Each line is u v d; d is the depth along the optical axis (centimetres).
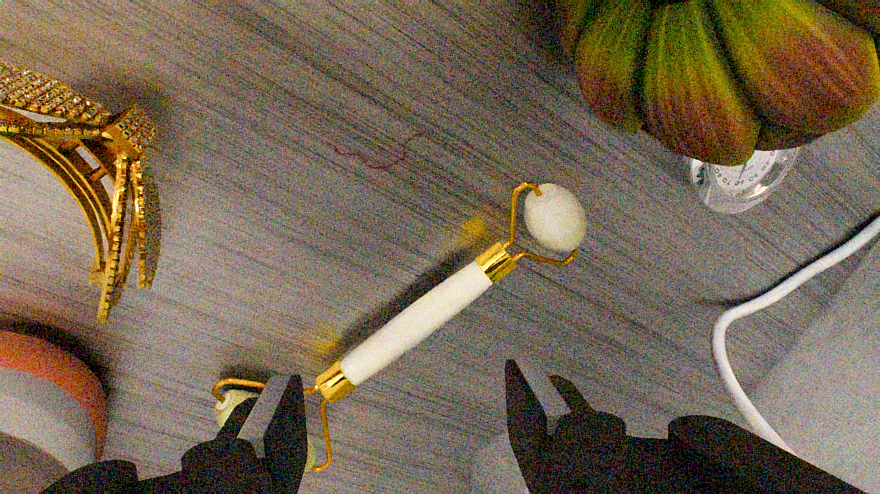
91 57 16.8
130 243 18.8
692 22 13.6
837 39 12.2
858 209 27.8
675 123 14.8
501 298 24.2
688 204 24.8
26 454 16.2
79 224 18.6
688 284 26.7
